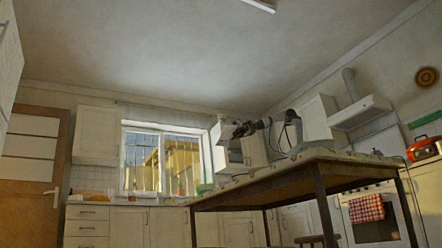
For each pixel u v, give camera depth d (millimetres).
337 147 2870
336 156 711
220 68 3120
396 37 2291
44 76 3056
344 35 2552
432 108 1947
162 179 3529
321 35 2569
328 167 766
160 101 3759
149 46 2702
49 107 2827
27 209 2351
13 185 2379
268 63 3042
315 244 2516
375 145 2469
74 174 2934
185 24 2430
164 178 3570
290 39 2642
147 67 3043
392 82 2341
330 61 2995
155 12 2273
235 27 2482
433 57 1935
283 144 3480
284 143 3457
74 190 2699
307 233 2640
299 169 800
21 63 1416
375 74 2533
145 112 3585
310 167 753
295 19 2369
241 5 2220
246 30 2522
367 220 1949
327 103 2942
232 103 3964
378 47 2496
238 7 2243
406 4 2067
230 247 2729
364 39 2593
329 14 2285
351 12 2240
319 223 2524
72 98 3293
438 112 1878
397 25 2261
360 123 2590
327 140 901
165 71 3135
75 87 3305
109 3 2140
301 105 3211
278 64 3062
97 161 2917
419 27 2050
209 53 2851
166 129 3842
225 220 2826
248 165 3565
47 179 2549
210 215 2781
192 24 2433
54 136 2745
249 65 3076
